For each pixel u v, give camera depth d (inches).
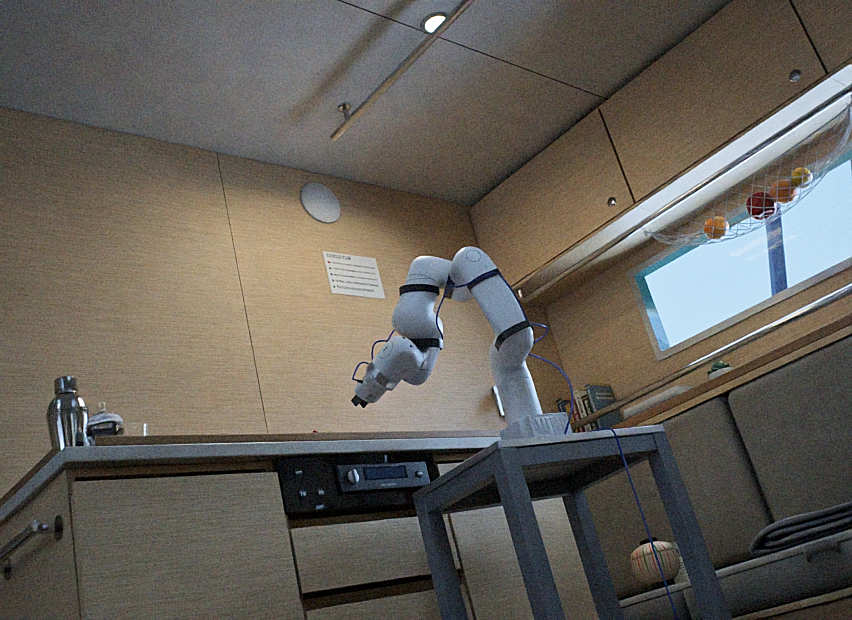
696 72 107.58
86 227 92.58
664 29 108.41
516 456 67.48
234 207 106.50
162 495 65.93
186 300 96.29
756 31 102.16
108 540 61.99
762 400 100.85
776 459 98.98
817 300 107.19
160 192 100.60
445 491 73.19
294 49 95.67
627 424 114.94
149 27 87.78
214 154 108.30
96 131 98.84
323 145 112.89
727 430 103.86
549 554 88.36
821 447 95.44
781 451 98.61
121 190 97.40
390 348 77.84
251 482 71.08
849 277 104.83
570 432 76.15
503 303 76.71
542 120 120.00
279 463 73.50
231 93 99.62
